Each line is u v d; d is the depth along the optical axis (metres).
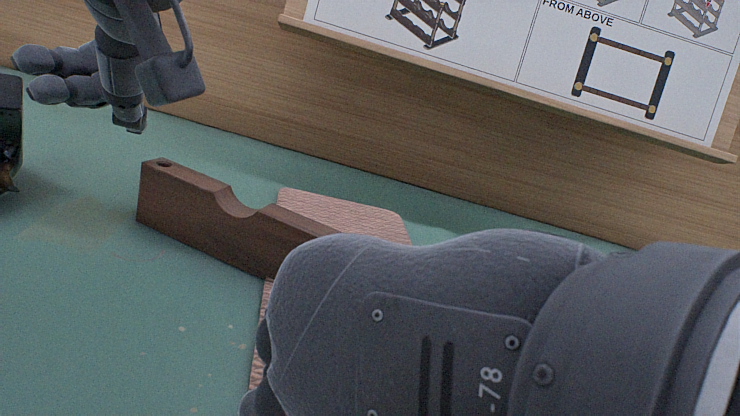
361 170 0.581
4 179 0.283
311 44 0.525
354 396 0.112
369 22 0.430
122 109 0.288
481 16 0.434
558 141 0.556
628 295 0.071
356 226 0.409
